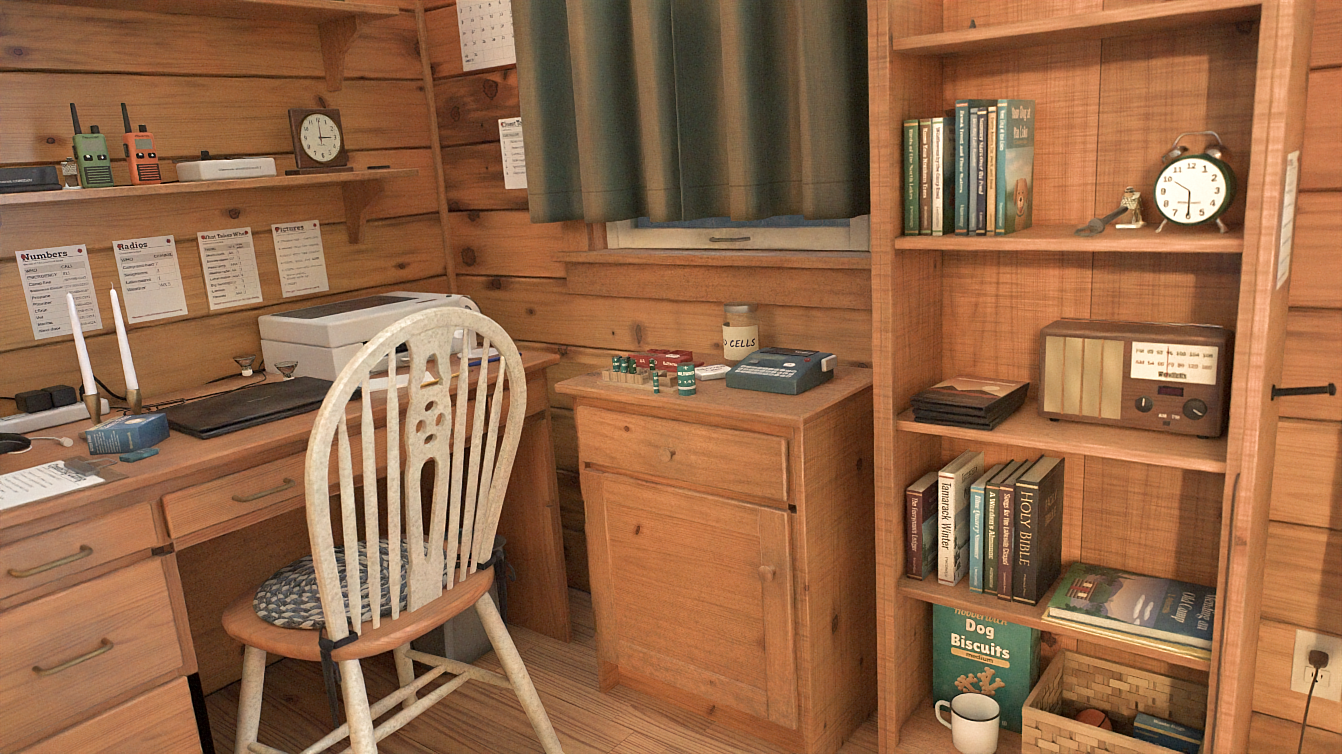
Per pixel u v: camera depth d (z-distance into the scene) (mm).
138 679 1519
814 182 1764
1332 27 1353
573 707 2094
